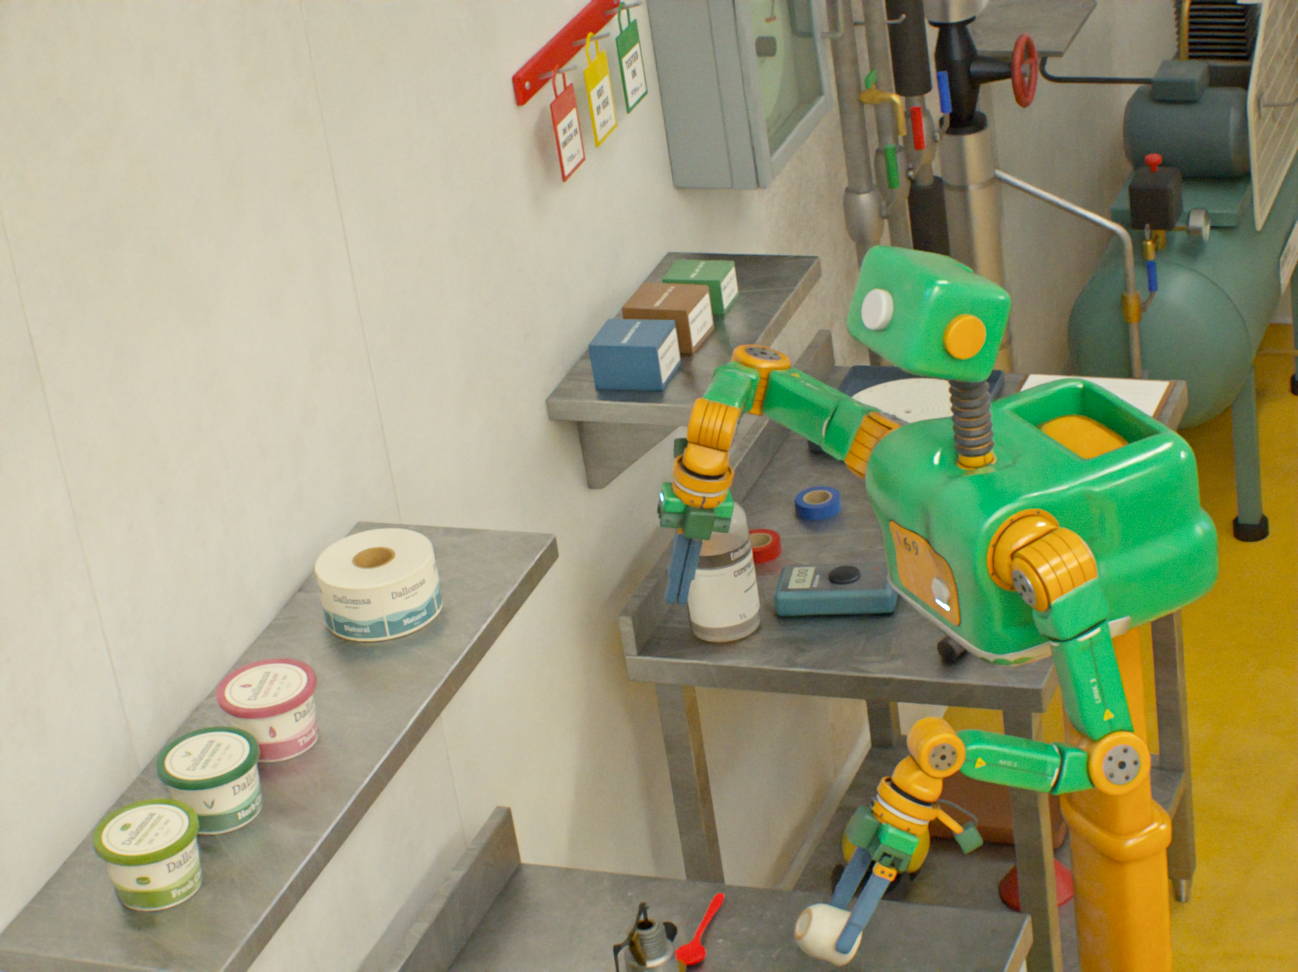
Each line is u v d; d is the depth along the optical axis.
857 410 3.648
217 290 3.169
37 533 2.882
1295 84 6.039
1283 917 4.864
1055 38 5.462
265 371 3.270
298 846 2.912
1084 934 3.866
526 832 3.950
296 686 3.047
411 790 3.640
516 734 3.907
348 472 3.456
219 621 3.206
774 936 3.565
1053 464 3.443
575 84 3.975
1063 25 5.514
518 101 3.805
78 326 2.930
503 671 3.862
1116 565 3.449
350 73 3.410
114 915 2.849
